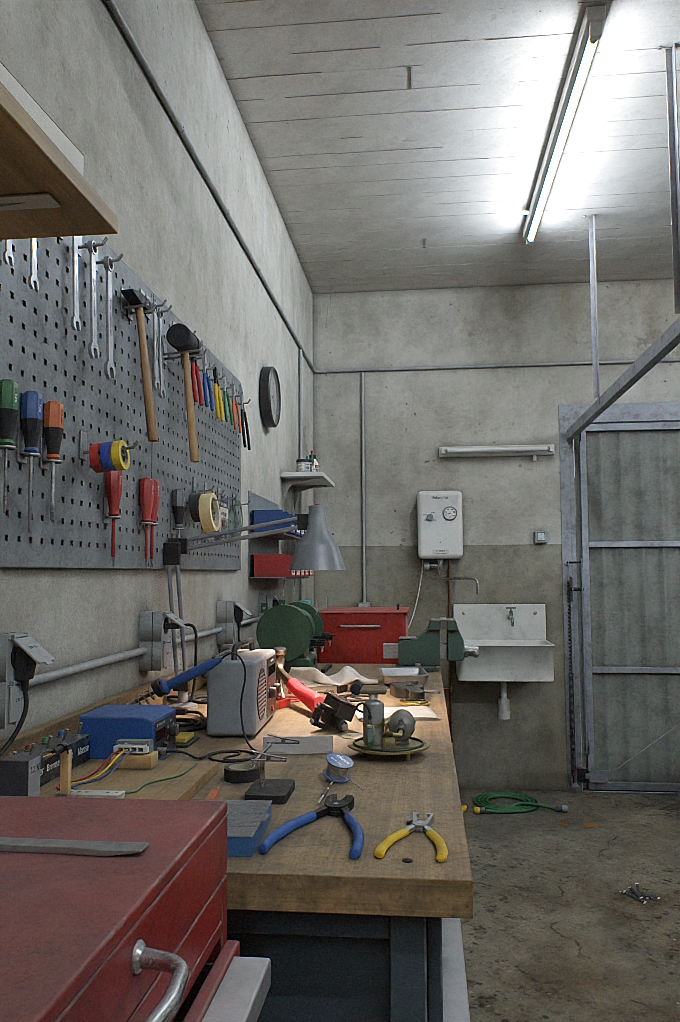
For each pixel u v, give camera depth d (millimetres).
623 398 4573
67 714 1450
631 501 4536
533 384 4632
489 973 2442
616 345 4597
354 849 901
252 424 3063
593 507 4556
